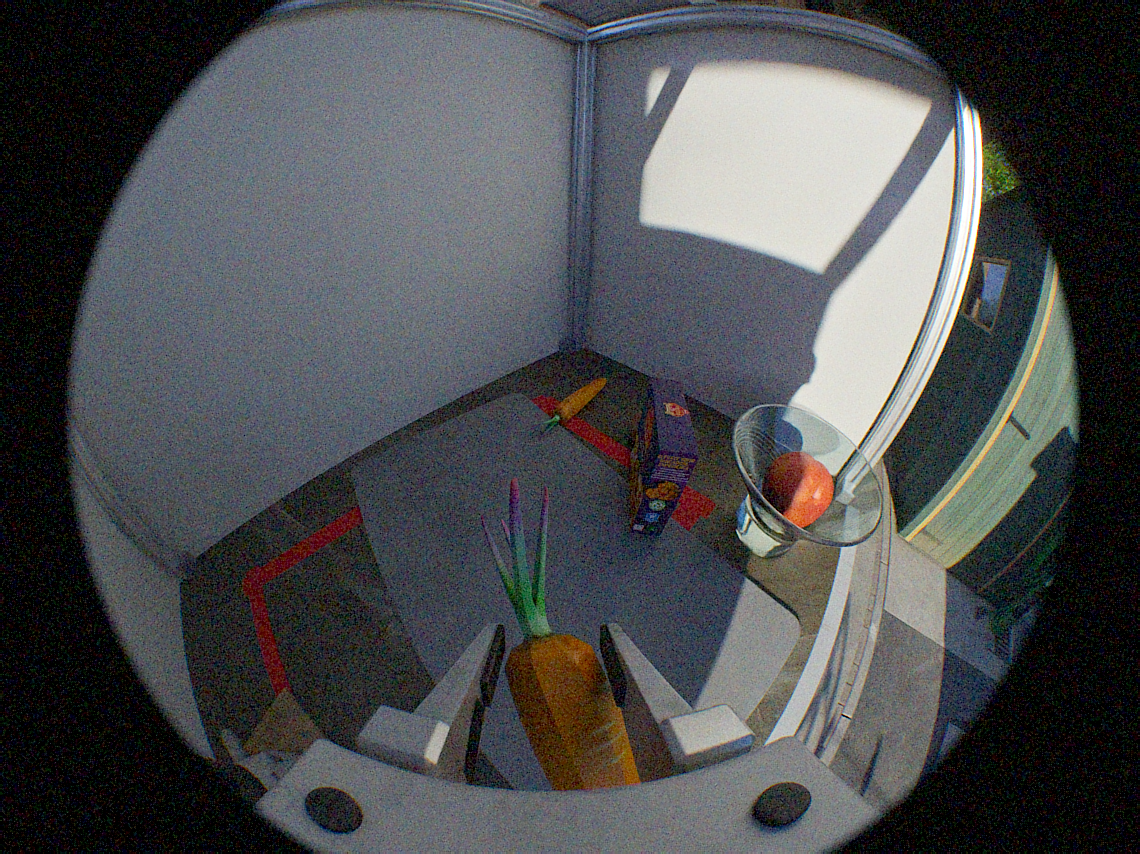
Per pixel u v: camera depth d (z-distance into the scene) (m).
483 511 0.351
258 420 0.269
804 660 0.193
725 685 0.191
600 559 0.308
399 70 0.170
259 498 0.294
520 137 0.351
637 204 0.437
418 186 0.301
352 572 0.269
